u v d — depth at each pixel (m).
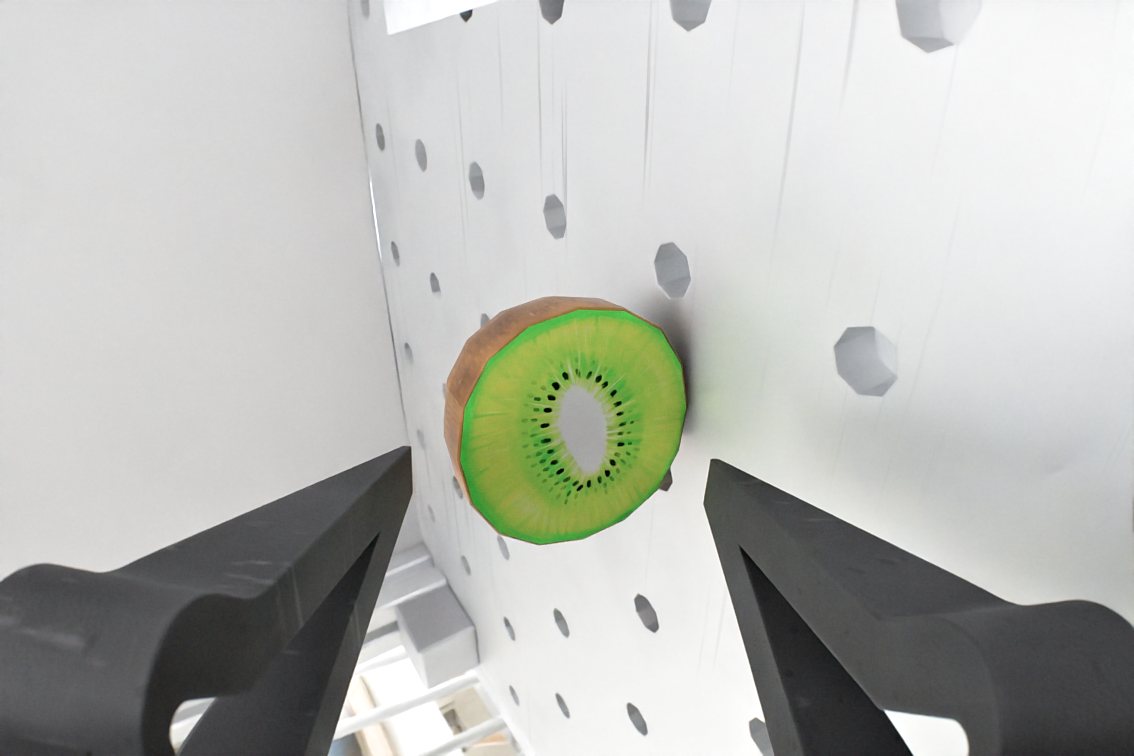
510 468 0.139
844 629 0.079
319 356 0.350
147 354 0.302
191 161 0.280
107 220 0.270
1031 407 0.088
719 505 0.121
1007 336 0.089
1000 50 0.079
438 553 0.416
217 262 0.303
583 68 0.155
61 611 0.054
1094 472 0.083
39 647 0.051
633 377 0.145
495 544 0.311
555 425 0.140
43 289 0.267
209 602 0.060
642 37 0.135
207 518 0.352
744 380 0.137
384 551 0.113
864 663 0.074
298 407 0.355
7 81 0.230
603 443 0.147
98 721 0.050
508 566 0.303
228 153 0.287
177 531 0.345
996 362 0.091
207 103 0.274
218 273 0.305
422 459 0.386
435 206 0.260
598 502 0.152
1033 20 0.074
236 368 0.328
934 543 0.108
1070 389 0.083
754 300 0.129
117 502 0.321
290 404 0.352
